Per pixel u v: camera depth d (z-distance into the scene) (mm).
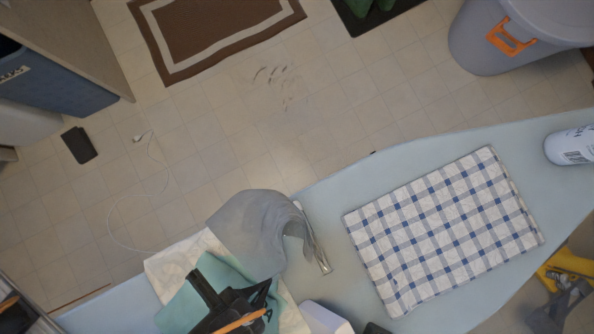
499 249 602
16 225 1502
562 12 1035
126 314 599
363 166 625
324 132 1542
